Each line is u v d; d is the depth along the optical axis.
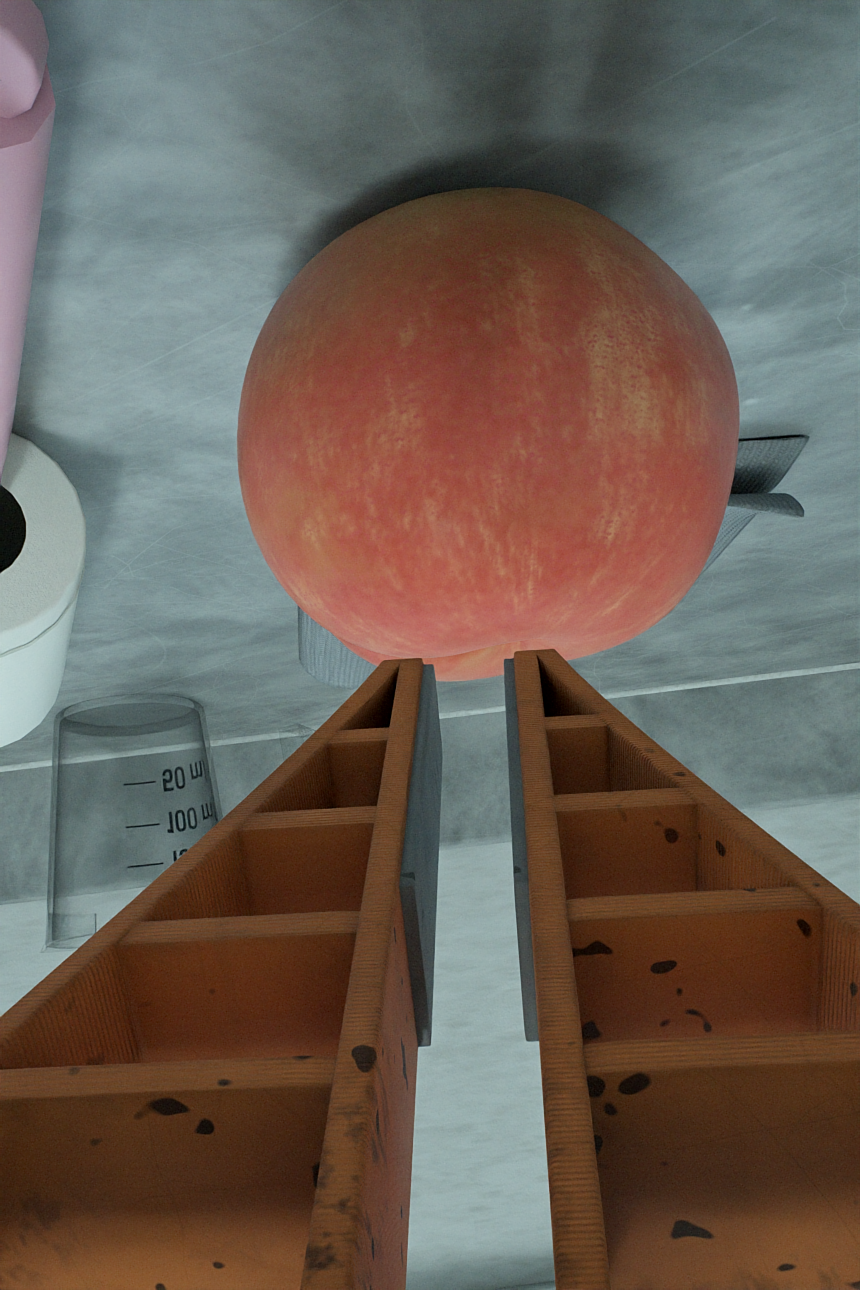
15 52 0.145
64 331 0.234
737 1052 0.066
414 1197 0.549
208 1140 0.069
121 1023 0.083
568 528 0.180
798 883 0.081
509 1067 0.562
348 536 0.183
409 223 0.190
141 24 0.166
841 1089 0.066
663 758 0.099
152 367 0.250
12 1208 0.072
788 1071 0.065
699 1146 0.068
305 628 0.388
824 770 0.574
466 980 0.572
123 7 0.163
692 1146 0.068
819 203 0.224
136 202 0.200
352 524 0.181
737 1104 0.067
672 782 0.095
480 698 0.560
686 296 0.196
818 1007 0.081
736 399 0.201
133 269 0.218
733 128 0.201
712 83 0.190
